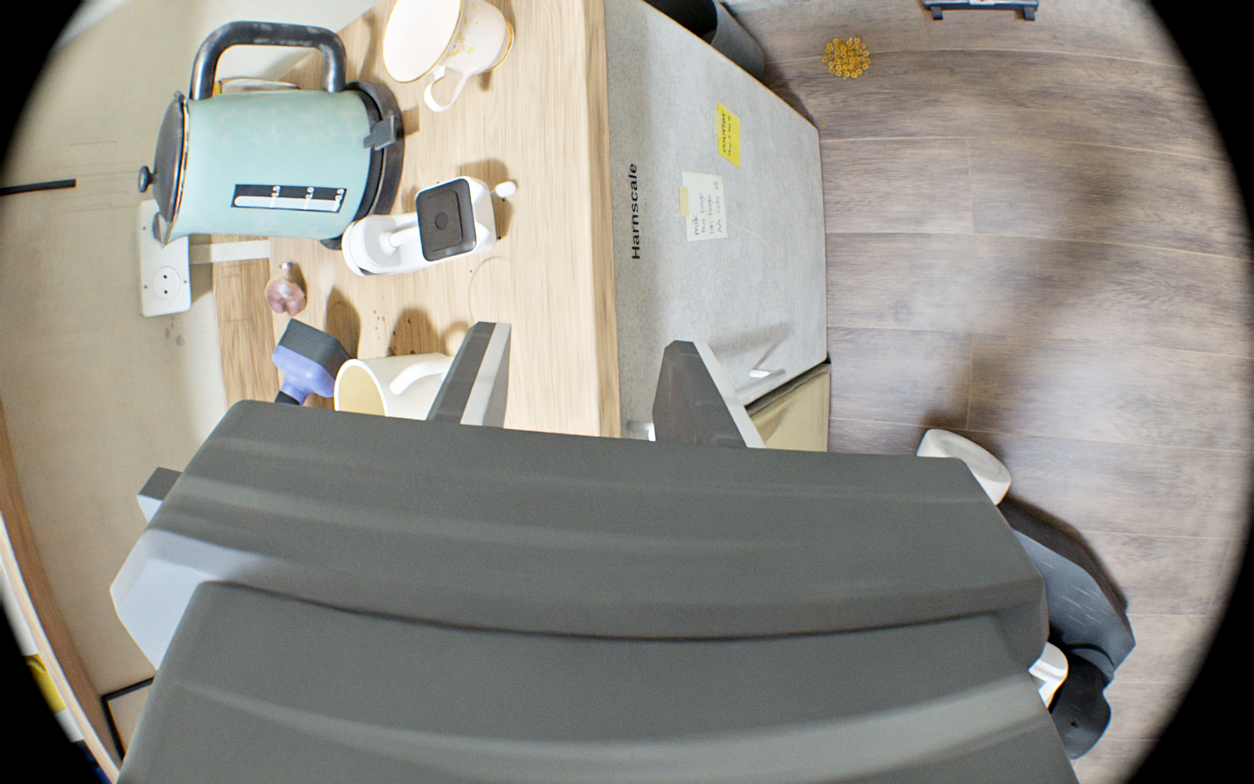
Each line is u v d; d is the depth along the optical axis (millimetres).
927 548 52
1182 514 731
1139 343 775
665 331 579
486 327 117
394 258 442
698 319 637
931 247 1009
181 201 358
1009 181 888
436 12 383
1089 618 751
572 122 385
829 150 1088
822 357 1100
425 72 351
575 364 418
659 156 549
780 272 860
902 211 1029
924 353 1053
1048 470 925
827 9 1012
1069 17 711
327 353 521
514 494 52
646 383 555
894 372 1096
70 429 469
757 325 788
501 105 419
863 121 1033
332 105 445
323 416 57
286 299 619
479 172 443
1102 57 694
